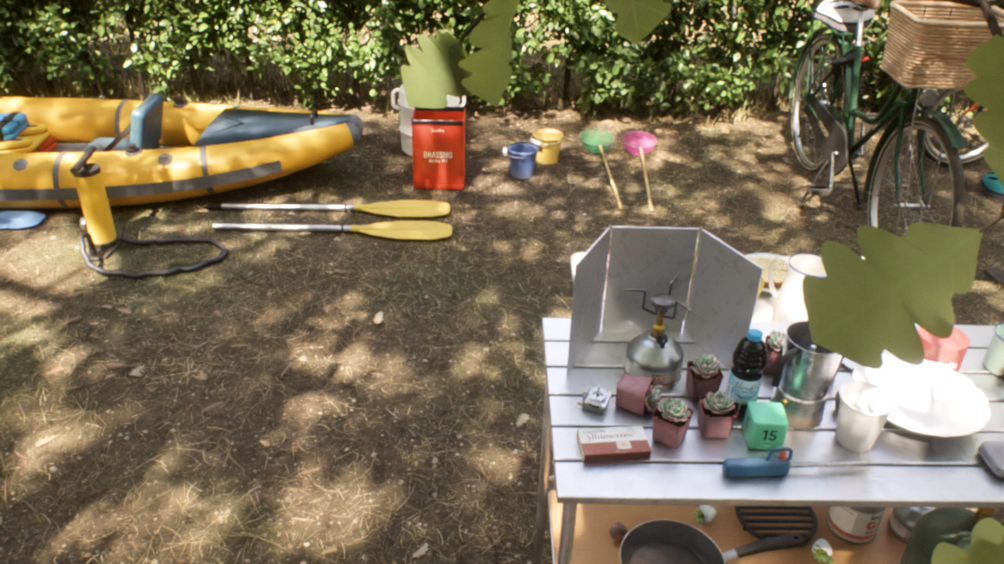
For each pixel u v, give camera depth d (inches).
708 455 53.23
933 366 59.56
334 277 130.54
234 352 112.96
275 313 121.41
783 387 55.22
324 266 133.46
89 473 92.63
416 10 184.50
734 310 59.09
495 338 117.11
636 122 194.03
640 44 191.12
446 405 104.29
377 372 109.76
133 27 189.11
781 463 51.14
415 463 95.00
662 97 188.21
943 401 57.87
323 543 84.88
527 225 147.34
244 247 138.30
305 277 130.36
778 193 161.50
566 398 57.93
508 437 99.48
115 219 146.15
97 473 92.55
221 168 146.69
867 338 18.55
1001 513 90.00
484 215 150.44
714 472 51.91
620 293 63.32
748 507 72.97
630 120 195.10
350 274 131.45
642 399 55.54
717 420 53.49
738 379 55.10
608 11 191.27
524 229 146.03
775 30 185.92
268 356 112.31
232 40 188.19
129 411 101.89
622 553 67.23
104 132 168.05
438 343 115.54
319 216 148.70
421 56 29.94
